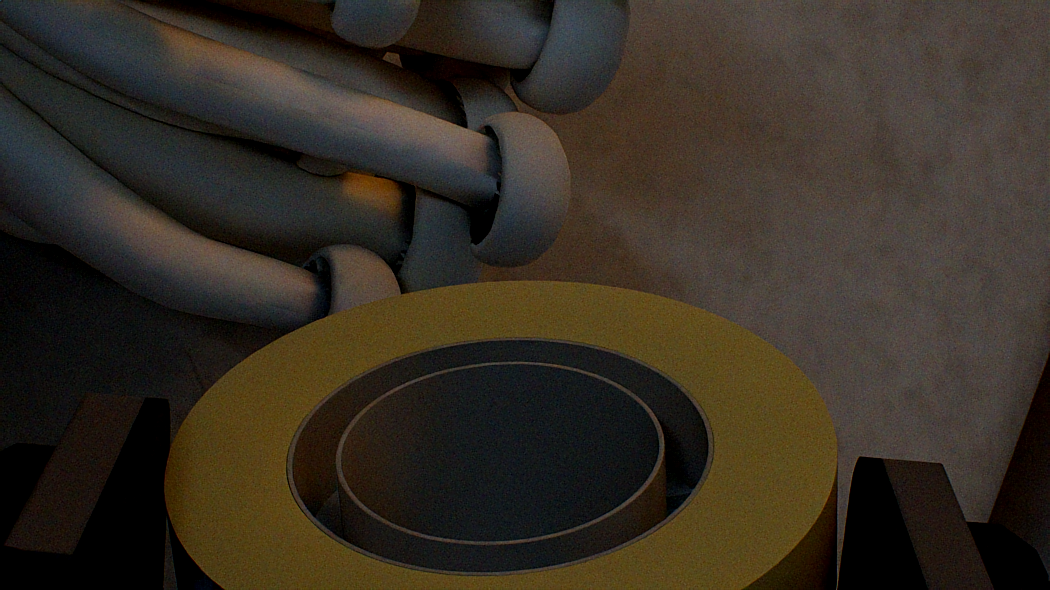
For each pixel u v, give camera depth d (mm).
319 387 219
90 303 356
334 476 221
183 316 362
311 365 223
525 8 333
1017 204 431
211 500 206
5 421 348
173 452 212
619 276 395
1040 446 542
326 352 224
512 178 306
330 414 219
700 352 221
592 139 395
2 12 301
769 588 194
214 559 199
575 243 392
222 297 307
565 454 224
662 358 220
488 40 330
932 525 197
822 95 416
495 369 221
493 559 199
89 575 179
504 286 233
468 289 232
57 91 310
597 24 331
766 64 411
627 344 223
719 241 404
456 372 221
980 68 431
